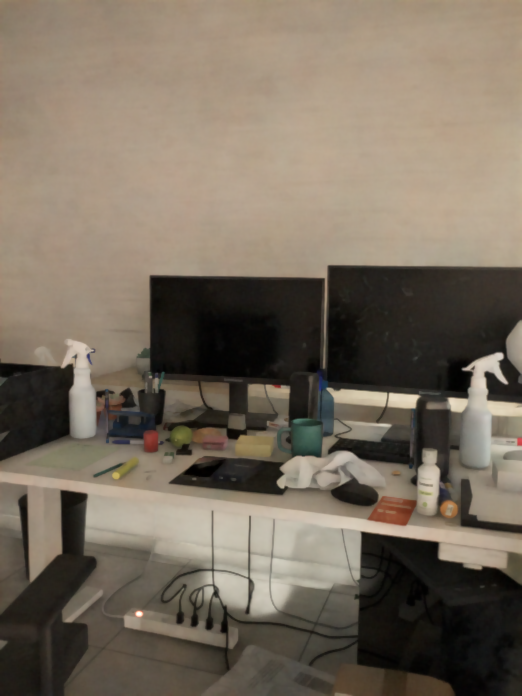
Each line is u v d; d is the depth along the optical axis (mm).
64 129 2670
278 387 2258
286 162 2393
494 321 1733
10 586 2423
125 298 2661
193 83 2475
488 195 2188
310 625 2185
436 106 2210
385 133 2272
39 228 2756
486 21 2135
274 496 1355
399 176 2272
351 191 2329
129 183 2602
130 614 2160
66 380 1809
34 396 1679
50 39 2648
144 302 2636
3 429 1573
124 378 2417
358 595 2392
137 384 2354
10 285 2832
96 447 1705
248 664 1843
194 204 2524
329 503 1319
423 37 2201
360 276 1852
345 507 1298
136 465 1556
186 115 2497
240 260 2488
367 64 2267
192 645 2059
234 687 1741
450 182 2221
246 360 1970
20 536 2875
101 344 2719
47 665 1058
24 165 2748
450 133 2205
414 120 2237
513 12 2108
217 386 2278
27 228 2775
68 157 2677
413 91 2229
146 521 2738
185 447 1671
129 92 2562
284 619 2221
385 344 1845
